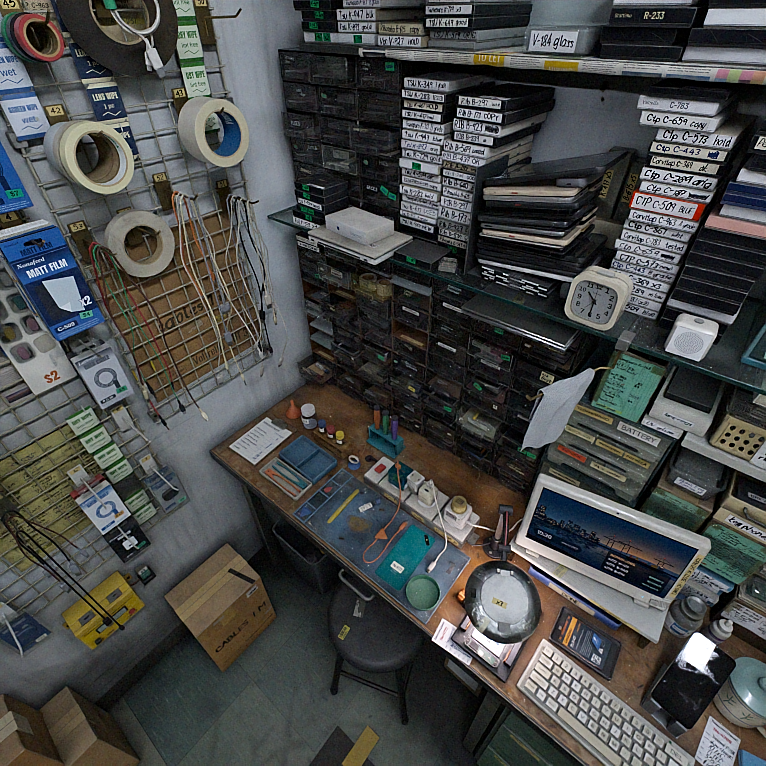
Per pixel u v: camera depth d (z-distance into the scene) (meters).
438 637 0.915
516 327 0.795
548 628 0.927
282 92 1.043
